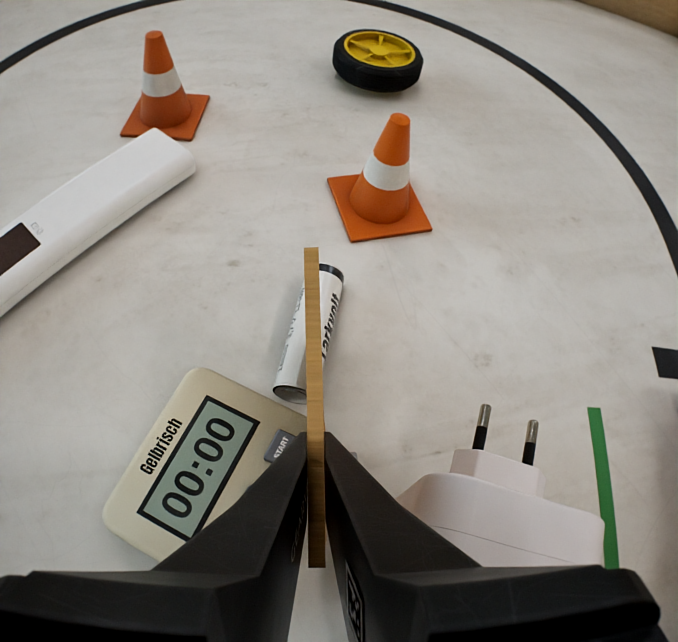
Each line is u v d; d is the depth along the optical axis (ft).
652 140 1.169
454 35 1.304
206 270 0.787
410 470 0.656
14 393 0.643
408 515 0.270
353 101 1.063
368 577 0.230
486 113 1.103
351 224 0.856
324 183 0.915
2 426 0.616
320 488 0.373
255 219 0.852
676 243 0.961
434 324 0.780
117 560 0.553
